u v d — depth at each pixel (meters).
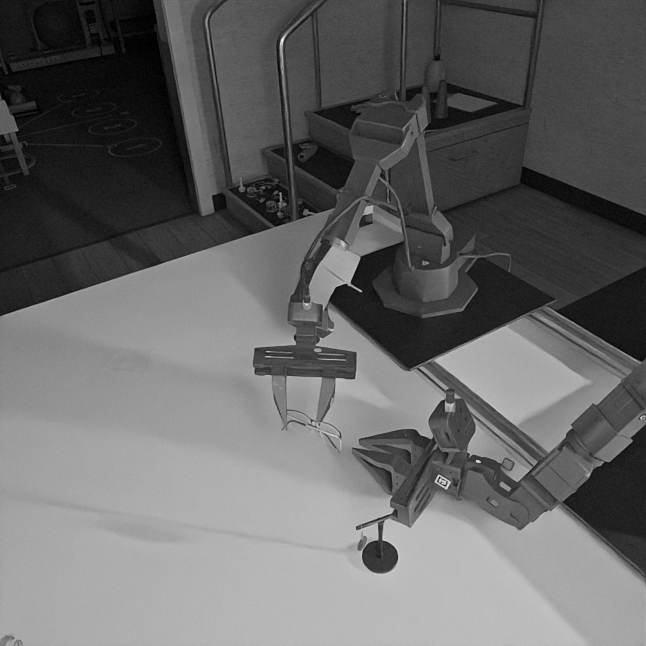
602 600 0.739
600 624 0.715
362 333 1.208
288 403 1.056
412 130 0.910
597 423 0.601
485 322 1.155
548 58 2.999
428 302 1.204
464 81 3.550
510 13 2.990
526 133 3.226
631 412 0.579
